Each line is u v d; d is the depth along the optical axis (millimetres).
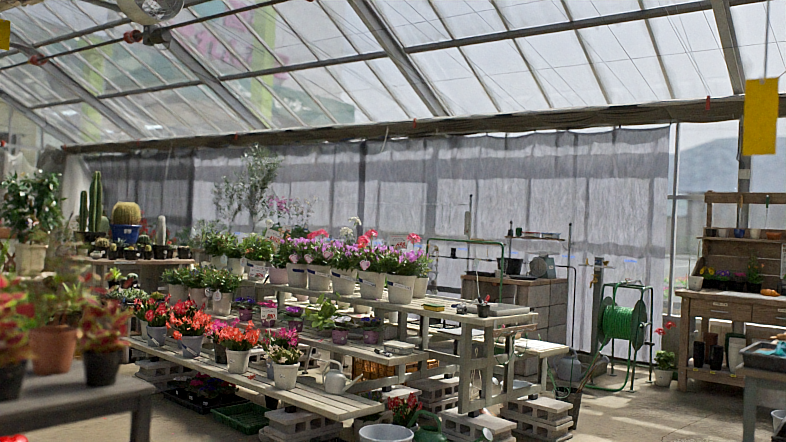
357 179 8105
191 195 10134
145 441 2010
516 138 6792
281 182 8940
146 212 10929
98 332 1932
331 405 3336
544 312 5780
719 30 4996
